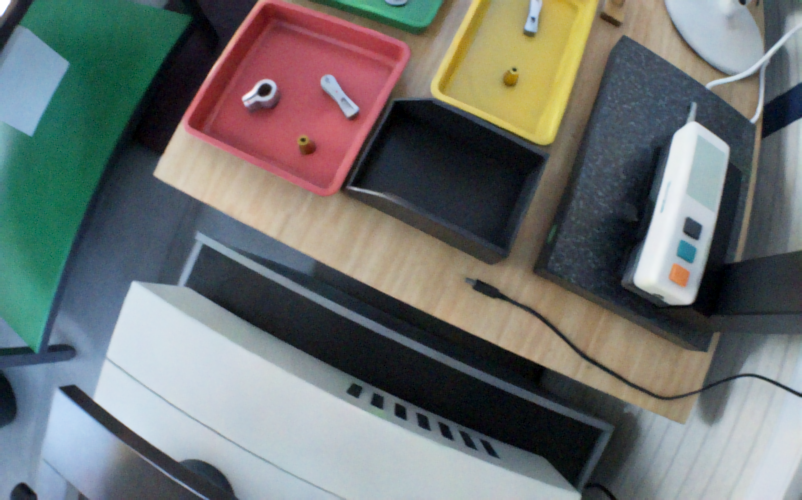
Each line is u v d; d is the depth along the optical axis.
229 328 0.514
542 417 0.614
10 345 1.301
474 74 0.483
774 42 0.573
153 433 0.446
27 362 1.033
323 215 0.467
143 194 1.372
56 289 1.108
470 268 0.460
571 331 0.452
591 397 0.880
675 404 0.440
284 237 0.464
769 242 0.498
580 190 0.419
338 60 0.485
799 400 0.302
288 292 0.636
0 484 1.216
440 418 0.584
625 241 0.381
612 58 0.458
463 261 0.461
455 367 0.612
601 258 0.411
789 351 0.382
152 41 1.193
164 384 0.454
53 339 1.308
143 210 1.365
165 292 0.506
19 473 1.230
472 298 0.456
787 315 0.229
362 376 0.622
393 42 0.454
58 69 1.148
